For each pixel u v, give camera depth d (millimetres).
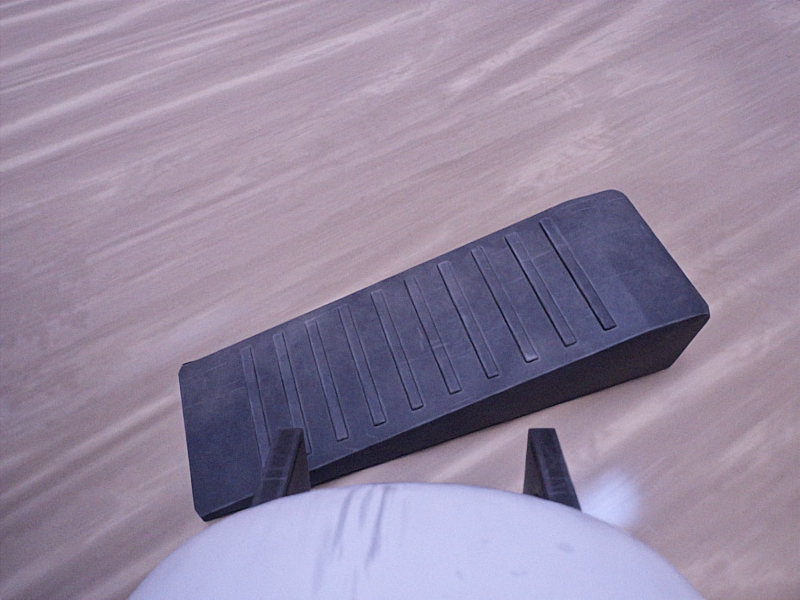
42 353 162
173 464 143
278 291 171
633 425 145
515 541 57
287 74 229
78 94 225
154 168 201
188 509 137
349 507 62
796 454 141
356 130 209
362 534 57
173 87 226
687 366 154
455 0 254
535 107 214
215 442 140
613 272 135
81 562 131
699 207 185
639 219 144
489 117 211
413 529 58
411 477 140
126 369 158
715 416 146
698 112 209
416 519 59
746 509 134
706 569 127
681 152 198
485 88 220
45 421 150
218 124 213
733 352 156
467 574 53
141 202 192
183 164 202
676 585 61
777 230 178
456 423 134
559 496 81
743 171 193
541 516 62
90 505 138
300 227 185
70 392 155
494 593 51
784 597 124
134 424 149
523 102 215
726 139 201
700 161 196
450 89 221
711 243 176
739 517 133
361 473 141
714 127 205
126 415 151
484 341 134
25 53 240
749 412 147
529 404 140
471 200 189
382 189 193
